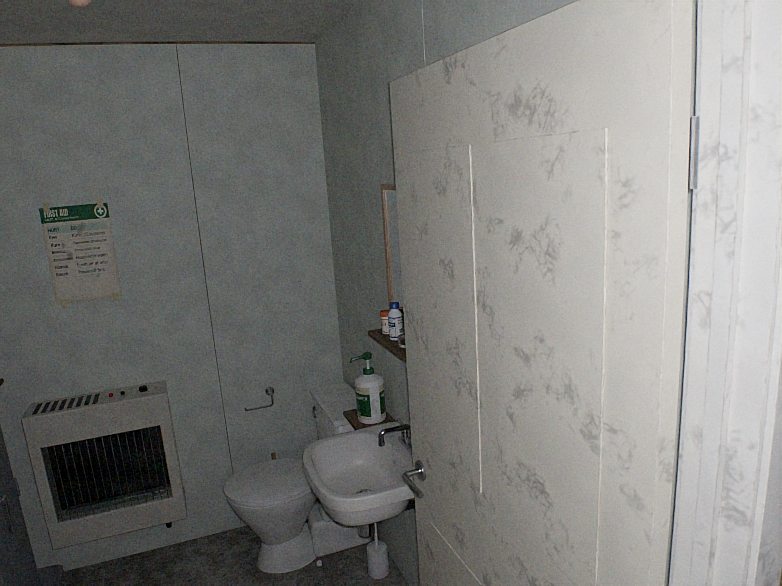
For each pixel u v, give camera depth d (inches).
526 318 40.63
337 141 101.84
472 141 44.46
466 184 45.99
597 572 36.96
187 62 99.43
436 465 60.58
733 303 26.64
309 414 120.06
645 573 32.68
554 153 35.16
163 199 102.08
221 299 109.10
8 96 90.30
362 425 92.09
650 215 28.94
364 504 70.34
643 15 27.40
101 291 100.90
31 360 98.59
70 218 96.96
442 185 49.96
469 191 45.70
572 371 36.52
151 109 98.67
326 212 113.67
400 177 58.88
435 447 59.74
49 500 96.40
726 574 29.23
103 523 100.52
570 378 36.81
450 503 58.45
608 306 32.81
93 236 98.82
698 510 29.97
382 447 85.49
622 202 30.64
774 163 24.08
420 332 59.24
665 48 26.52
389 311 83.52
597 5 30.13
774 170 24.13
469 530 54.98
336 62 96.20
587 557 37.54
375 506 70.83
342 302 113.54
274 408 116.96
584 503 37.12
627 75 28.97
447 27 59.72
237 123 104.43
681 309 29.39
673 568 32.80
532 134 37.21
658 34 26.76
